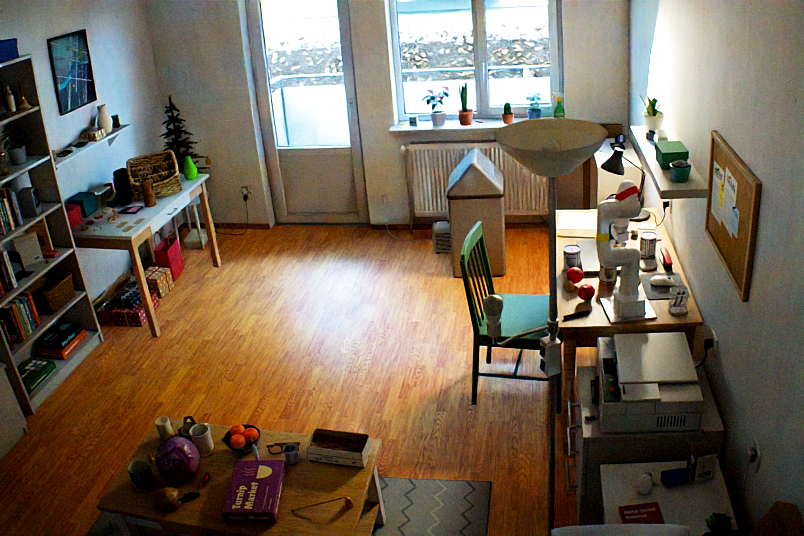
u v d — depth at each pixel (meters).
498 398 3.338
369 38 4.999
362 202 5.514
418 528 2.506
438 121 5.085
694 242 2.848
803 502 1.449
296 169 5.511
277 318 4.179
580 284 2.975
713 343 2.443
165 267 4.642
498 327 1.838
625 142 4.674
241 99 5.237
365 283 4.602
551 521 2.185
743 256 2.071
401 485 2.754
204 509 2.076
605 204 2.625
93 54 4.367
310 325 4.093
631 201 2.620
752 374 1.964
